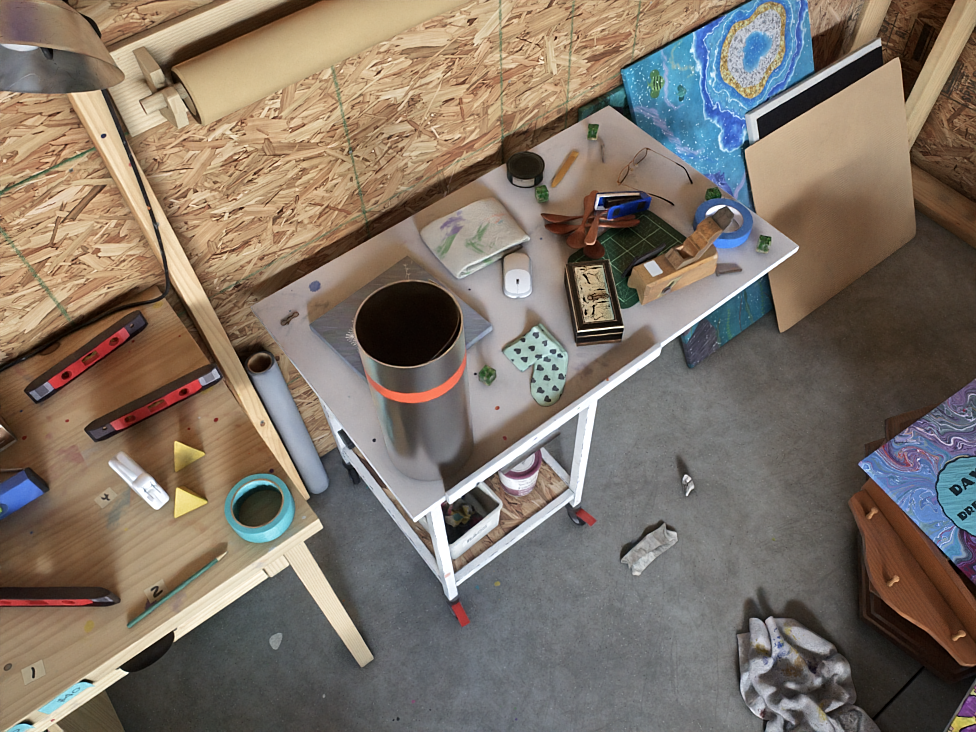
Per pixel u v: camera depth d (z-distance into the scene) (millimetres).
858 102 2353
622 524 2151
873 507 1570
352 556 2128
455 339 1128
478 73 1650
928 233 2680
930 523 1501
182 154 1344
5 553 1207
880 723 1857
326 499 2221
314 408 2101
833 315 2507
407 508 1355
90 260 1370
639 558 2084
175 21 1172
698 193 1738
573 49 1784
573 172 1787
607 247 1657
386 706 1917
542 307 1581
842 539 2105
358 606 2053
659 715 1885
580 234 1647
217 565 1186
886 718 1862
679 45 1987
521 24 1632
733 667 1938
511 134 1849
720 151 2179
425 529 1978
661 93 2007
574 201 1737
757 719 1872
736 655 1953
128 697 1948
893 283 2569
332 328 1548
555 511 2012
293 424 1918
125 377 1378
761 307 2487
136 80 1187
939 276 2578
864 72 2335
